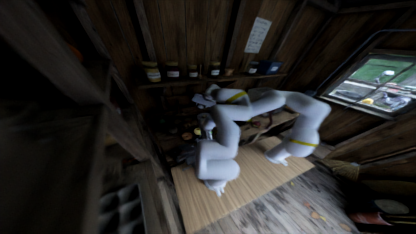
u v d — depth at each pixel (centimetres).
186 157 63.6
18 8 10.5
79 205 8.2
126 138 29.2
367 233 102.8
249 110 42.4
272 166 72.8
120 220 26.4
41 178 9.2
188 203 53.0
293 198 127.6
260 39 94.6
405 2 78.7
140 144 35.3
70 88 16.6
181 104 100.2
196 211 50.7
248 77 92.0
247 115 42.5
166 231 27.1
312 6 92.9
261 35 92.2
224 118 37.3
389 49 92.4
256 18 80.0
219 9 66.4
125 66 66.4
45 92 21.7
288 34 97.3
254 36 90.0
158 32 61.7
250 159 76.0
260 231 102.8
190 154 65.4
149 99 89.7
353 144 130.1
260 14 79.3
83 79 16.5
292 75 155.4
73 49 36.4
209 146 38.5
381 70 285.0
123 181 35.5
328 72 125.8
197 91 106.3
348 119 126.1
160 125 98.5
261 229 104.0
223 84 104.2
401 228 96.6
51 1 41.5
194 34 70.1
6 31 11.1
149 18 56.1
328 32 115.6
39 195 8.4
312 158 130.2
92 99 19.0
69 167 10.3
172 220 48.7
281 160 72.7
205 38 74.7
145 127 97.0
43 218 7.4
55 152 11.3
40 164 9.5
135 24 55.5
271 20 86.4
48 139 11.0
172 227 46.9
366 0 89.4
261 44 99.0
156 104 96.3
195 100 87.1
